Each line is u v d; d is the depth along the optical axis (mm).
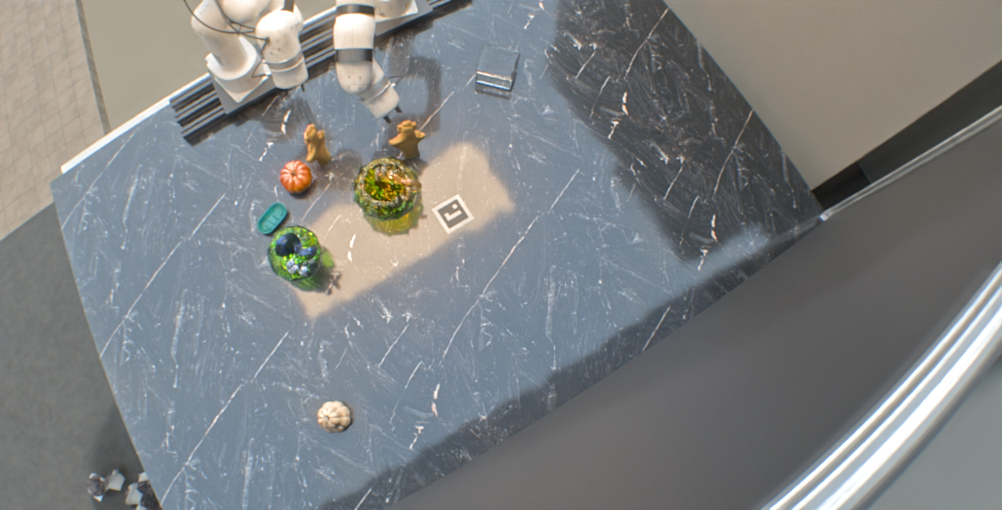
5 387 1941
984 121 708
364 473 1108
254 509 1081
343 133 1297
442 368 1165
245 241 1228
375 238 1233
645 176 1281
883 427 184
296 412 1136
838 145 1571
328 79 1336
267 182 1264
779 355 457
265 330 1178
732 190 1277
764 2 1542
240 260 1216
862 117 1416
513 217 1249
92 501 1843
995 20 853
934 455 402
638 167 1286
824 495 177
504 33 1377
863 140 1457
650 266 1226
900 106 1258
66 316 2028
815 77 1518
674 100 1337
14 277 2066
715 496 276
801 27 1458
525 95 1329
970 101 1520
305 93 1325
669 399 583
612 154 1293
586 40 1377
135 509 1765
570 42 1374
